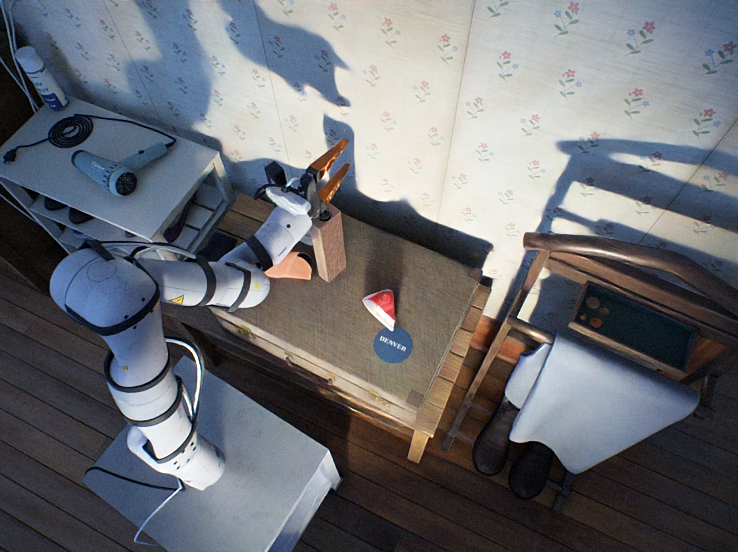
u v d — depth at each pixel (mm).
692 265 846
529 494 1591
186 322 1495
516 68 957
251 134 1495
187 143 1573
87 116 1626
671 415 992
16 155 1566
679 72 836
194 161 1539
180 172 1521
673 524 1637
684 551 1601
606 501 1672
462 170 1237
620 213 1131
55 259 2147
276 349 1370
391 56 1057
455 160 1220
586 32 848
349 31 1052
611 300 976
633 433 1105
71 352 1953
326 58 1137
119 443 1256
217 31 1216
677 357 921
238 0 1112
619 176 1053
